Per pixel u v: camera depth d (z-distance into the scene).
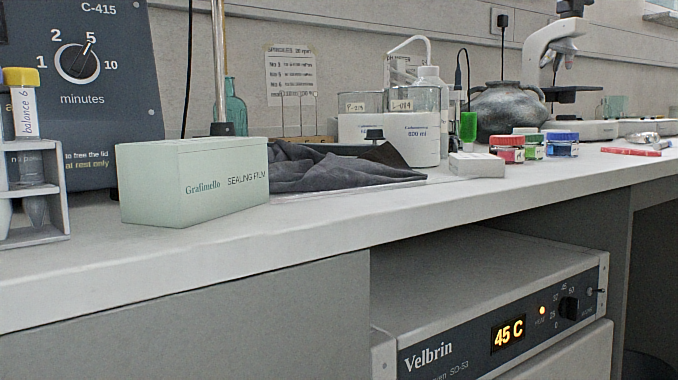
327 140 1.093
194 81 1.074
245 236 0.350
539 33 1.394
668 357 1.381
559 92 1.380
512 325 0.663
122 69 0.490
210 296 0.349
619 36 2.201
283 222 0.392
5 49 0.430
